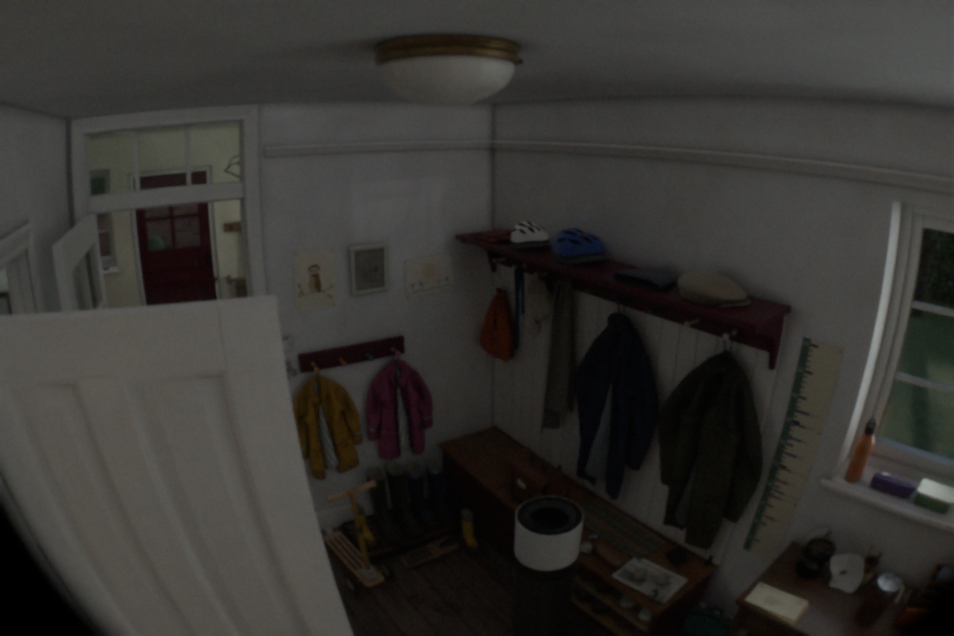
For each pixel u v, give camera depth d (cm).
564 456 269.2
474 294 307.7
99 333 66.6
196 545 78.9
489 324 300.1
